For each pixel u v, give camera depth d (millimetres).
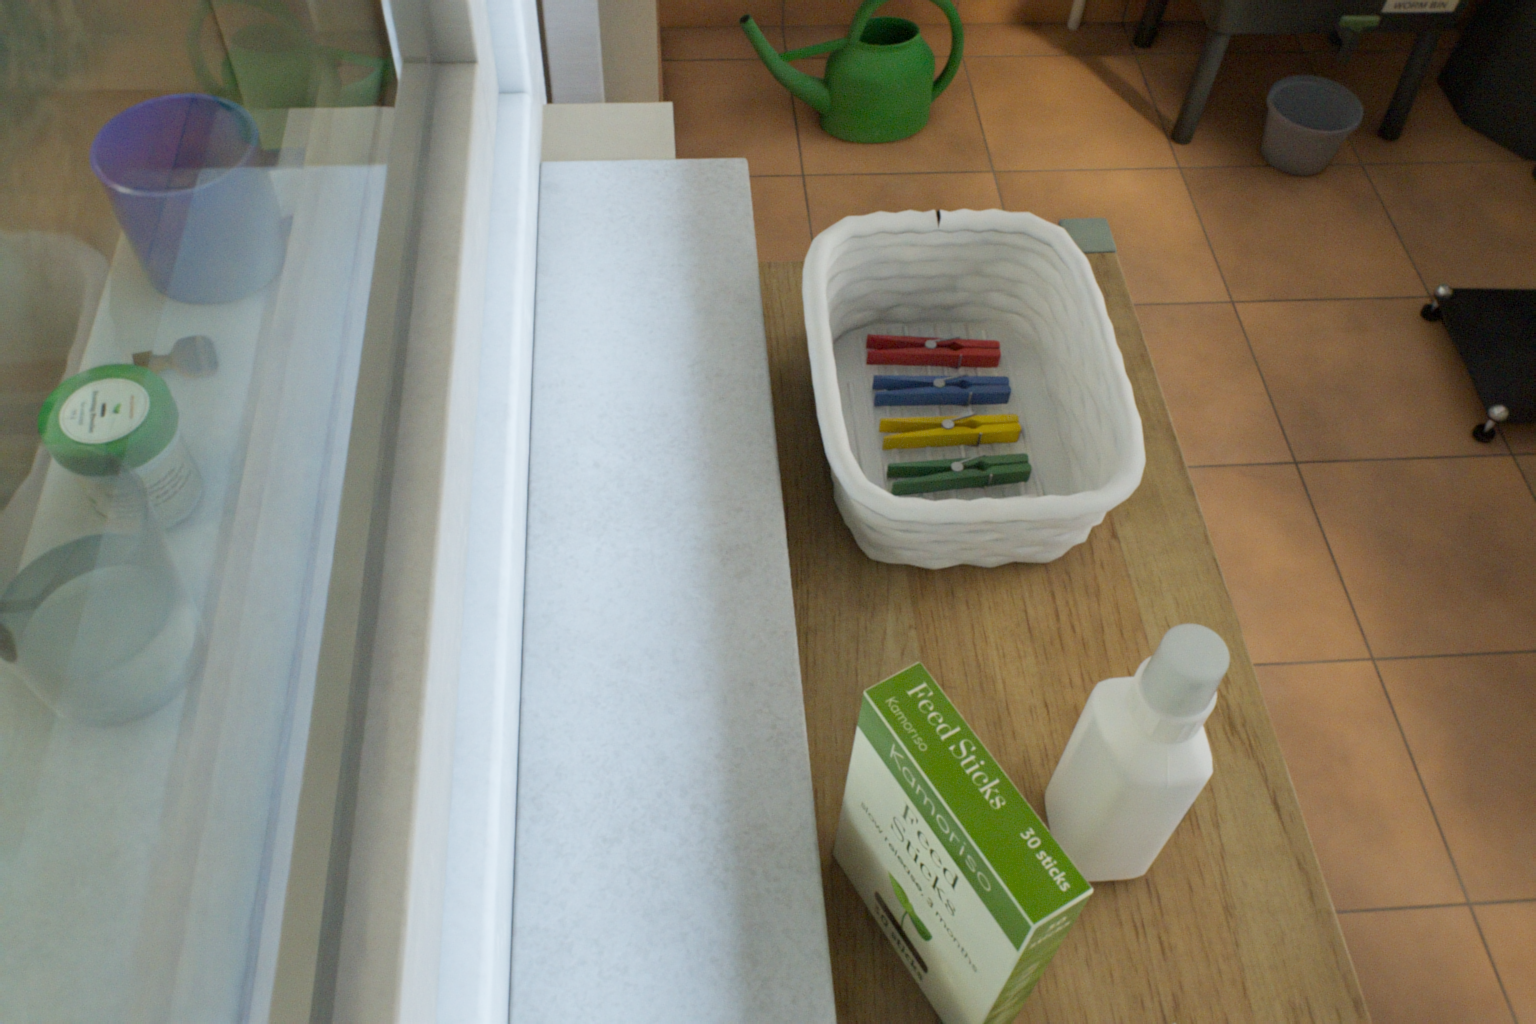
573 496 612
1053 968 546
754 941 494
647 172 746
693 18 2312
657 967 487
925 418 699
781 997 482
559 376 654
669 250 710
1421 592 1677
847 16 2332
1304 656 1616
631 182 741
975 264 732
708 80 2240
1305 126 2193
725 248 712
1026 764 600
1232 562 1694
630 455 627
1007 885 420
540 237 712
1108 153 2165
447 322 527
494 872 460
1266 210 2097
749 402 649
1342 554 1708
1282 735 1551
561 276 695
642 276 698
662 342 670
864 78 2064
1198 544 676
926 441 696
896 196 2084
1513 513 1757
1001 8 2342
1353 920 1423
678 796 527
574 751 536
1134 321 768
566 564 589
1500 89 2174
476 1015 430
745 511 610
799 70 2266
